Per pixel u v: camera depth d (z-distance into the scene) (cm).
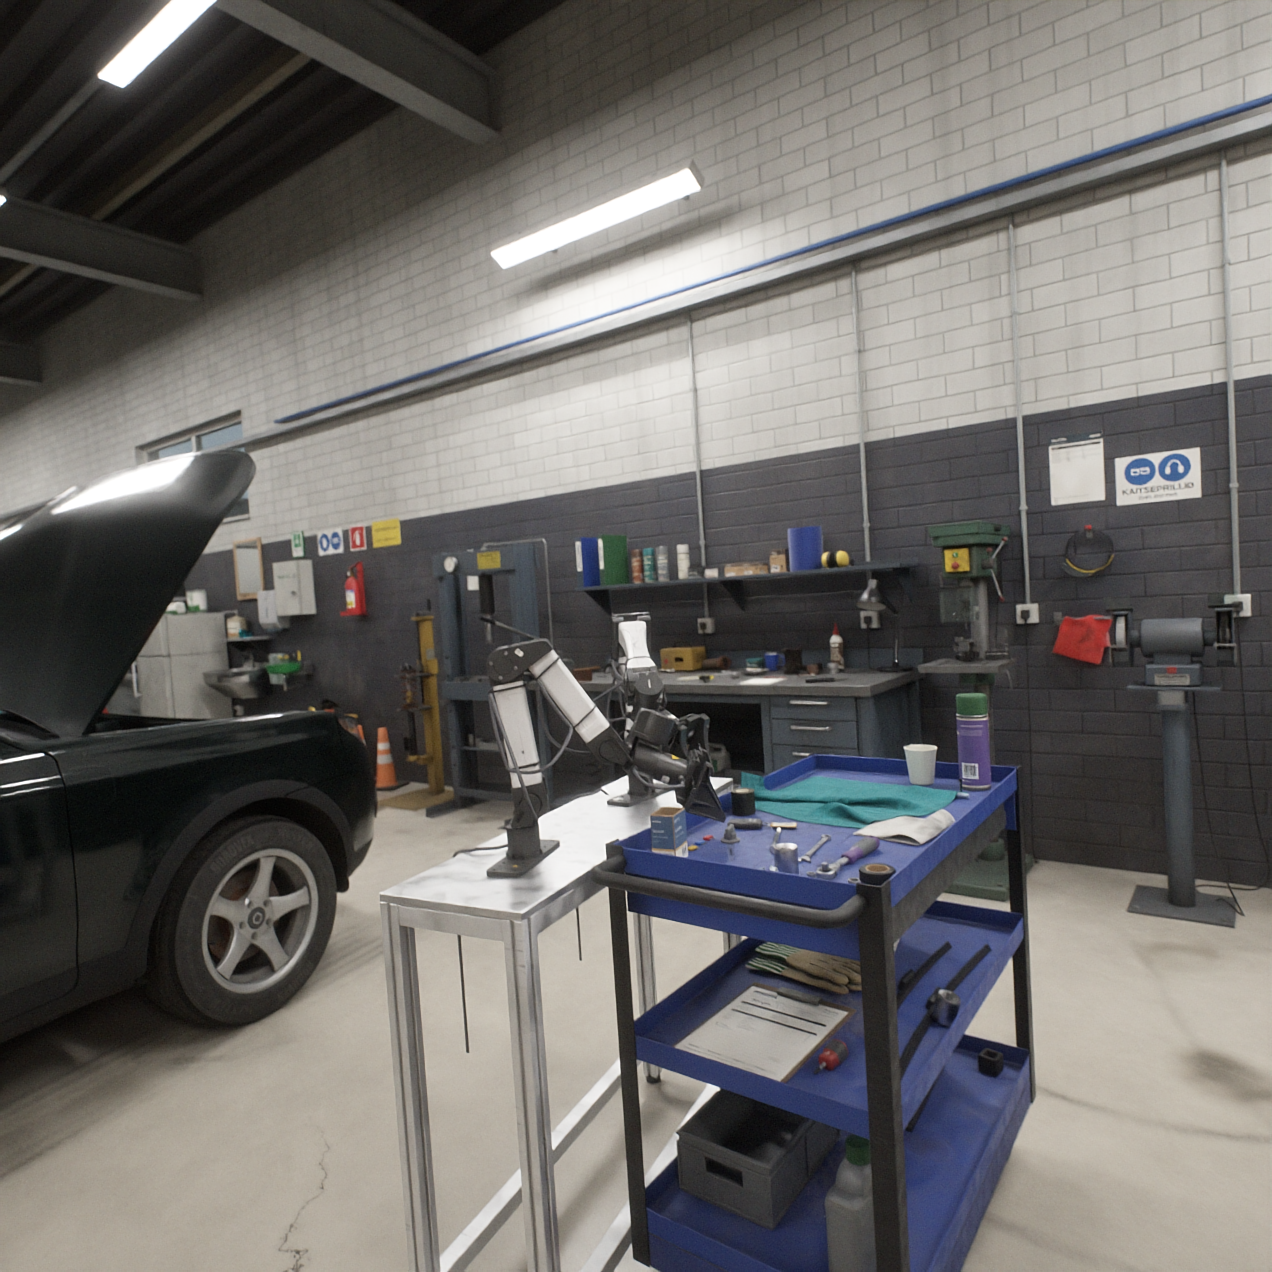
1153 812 363.3
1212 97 333.0
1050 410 375.5
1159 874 363.7
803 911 118.0
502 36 542.9
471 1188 194.9
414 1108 147.1
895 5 402.2
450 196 590.9
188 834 259.8
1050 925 318.7
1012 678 393.4
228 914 275.6
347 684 706.6
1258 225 327.4
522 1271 169.6
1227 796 347.1
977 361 392.2
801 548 427.2
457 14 521.3
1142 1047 234.3
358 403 653.8
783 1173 153.4
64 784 230.7
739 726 483.1
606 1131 212.5
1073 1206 177.4
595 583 515.7
